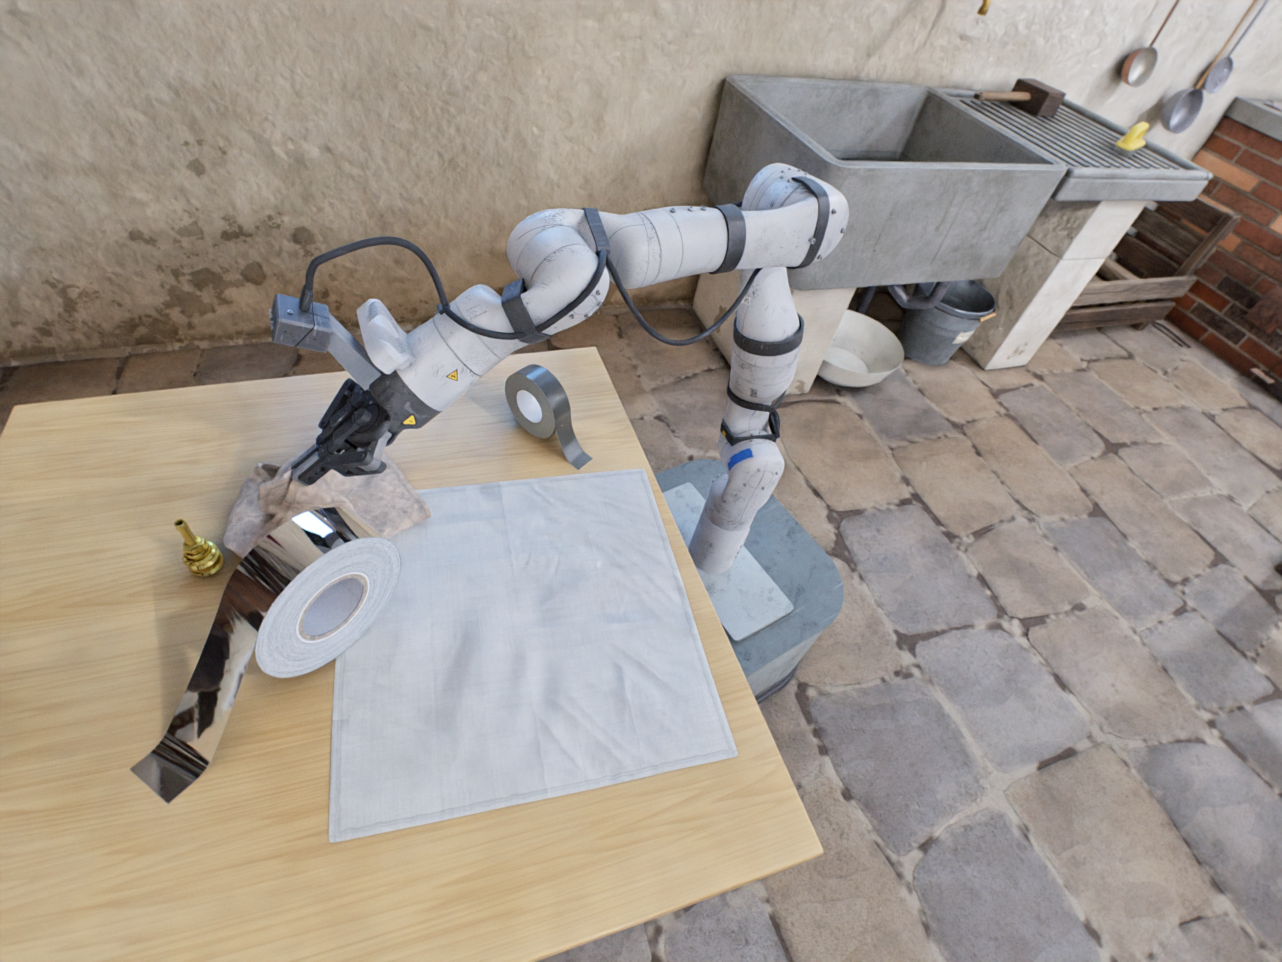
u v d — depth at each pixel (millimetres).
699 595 687
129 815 483
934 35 1888
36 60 1316
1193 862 1219
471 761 544
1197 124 2477
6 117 1371
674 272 607
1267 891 1191
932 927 1102
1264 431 2301
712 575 1200
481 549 694
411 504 711
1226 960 1102
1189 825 1269
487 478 765
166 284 1765
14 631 569
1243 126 2424
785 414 2028
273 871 471
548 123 1758
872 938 1081
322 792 513
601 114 1782
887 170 1438
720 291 2149
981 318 2111
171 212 1631
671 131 1879
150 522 667
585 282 528
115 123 1448
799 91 1860
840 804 1231
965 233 1662
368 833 497
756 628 1133
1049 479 1966
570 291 527
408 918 462
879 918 1104
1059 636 1561
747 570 1218
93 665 558
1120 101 2277
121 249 1658
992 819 1242
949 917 1114
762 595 1182
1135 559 1773
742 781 559
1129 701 1456
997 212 1639
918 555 1692
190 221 1662
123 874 456
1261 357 2489
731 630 1124
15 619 576
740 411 962
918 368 2294
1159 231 2588
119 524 660
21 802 478
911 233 1605
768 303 791
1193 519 1917
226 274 1797
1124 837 1240
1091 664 1515
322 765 527
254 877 467
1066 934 1113
